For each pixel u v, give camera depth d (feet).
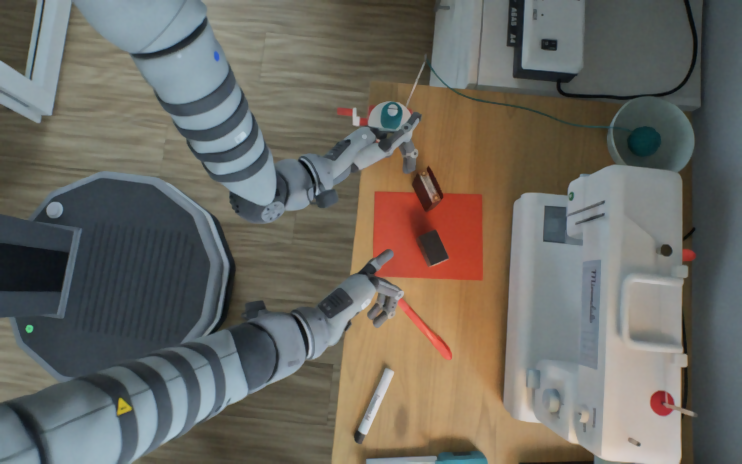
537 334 2.424
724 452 2.571
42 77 5.101
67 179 5.297
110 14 1.157
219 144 1.590
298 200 2.013
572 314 2.439
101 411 1.067
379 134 2.204
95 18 1.171
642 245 1.844
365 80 5.458
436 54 4.826
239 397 1.576
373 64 5.485
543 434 2.591
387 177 2.801
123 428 1.099
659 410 1.750
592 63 2.971
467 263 2.722
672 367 1.777
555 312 2.440
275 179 1.884
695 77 2.957
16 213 5.243
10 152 5.344
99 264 4.298
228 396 1.484
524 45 2.789
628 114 2.773
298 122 5.387
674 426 1.748
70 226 4.349
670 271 1.829
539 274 2.468
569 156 2.816
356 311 1.950
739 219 2.595
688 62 2.972
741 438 2.480
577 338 2.421
